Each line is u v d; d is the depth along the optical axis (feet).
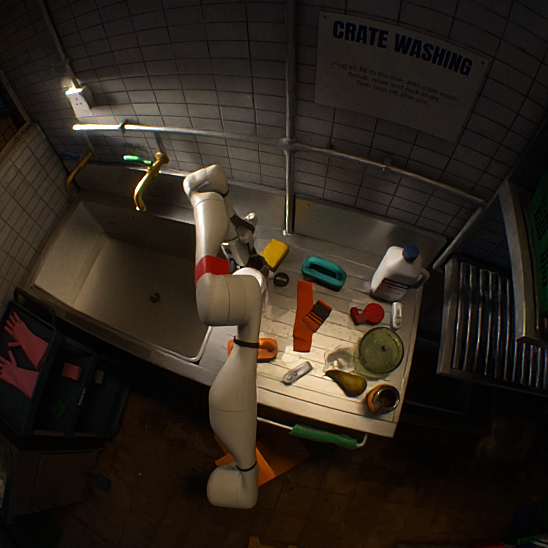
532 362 2.388
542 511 3.471
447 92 1.544
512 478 4.251
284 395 2.945
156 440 5.233
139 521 4.462
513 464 4.400
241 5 1.438
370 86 1.768
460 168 2.077
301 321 3.156
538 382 2.285
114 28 1.687
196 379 3.038
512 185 1.843
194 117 2.556
